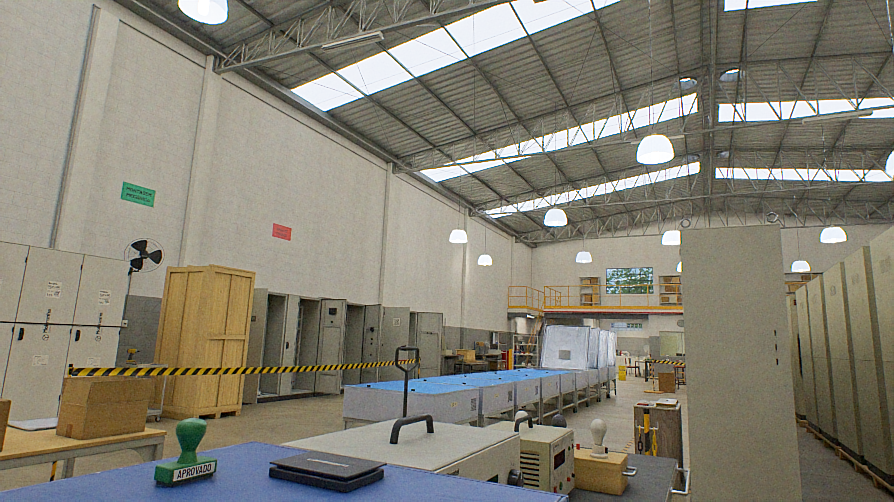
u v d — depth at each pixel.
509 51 11.586
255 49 10.755
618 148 17.453
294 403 9.753
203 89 10.351
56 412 6.137
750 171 19.660
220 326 7.813
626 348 26.671
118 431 2.486
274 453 0.721
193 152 10.125
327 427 7.334
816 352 7.624
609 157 18.133
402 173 17.260
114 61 8.821
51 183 7.876
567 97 13.872
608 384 13.371
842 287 6.039
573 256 28.795
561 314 24.585
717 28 11.159
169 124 9.690
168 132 9.664
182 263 9.683
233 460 0.672
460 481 0.615
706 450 3.284
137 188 9.077
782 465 3.093
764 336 3.251
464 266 21.216
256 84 11.644
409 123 14.459
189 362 7.573
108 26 8.610
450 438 1.043
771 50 11.810
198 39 9.995
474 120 14.379
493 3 8.003
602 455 1.750
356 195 14.883
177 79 9.884
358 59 11.388
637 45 11.770
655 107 14.774
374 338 12.118
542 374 8.873
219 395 7.715
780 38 11.322
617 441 7.152
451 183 19.358
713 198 23.882
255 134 11.573
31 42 7.724
